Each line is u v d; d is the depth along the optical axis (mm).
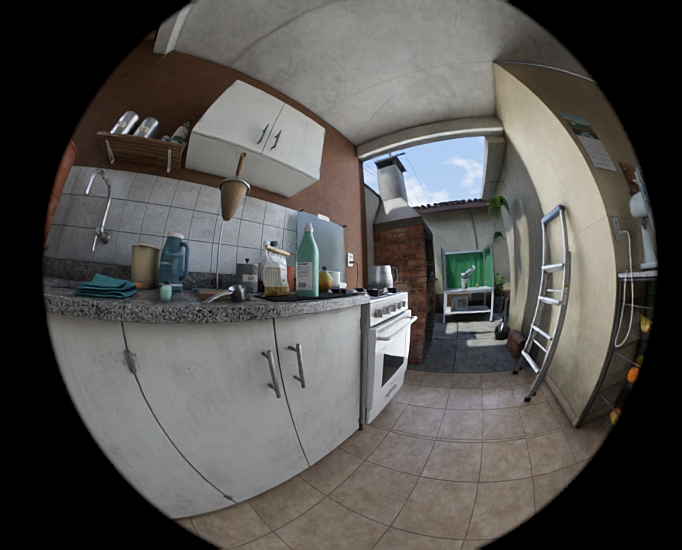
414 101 986
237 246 763
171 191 391
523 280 1254
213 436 131
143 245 223
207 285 595
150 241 326
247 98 403
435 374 1247
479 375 965
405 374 1370
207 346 218
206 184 569
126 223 186
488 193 2024
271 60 420
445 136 1235
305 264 496
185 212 486
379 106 1143
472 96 634
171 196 398
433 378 1184
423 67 519
